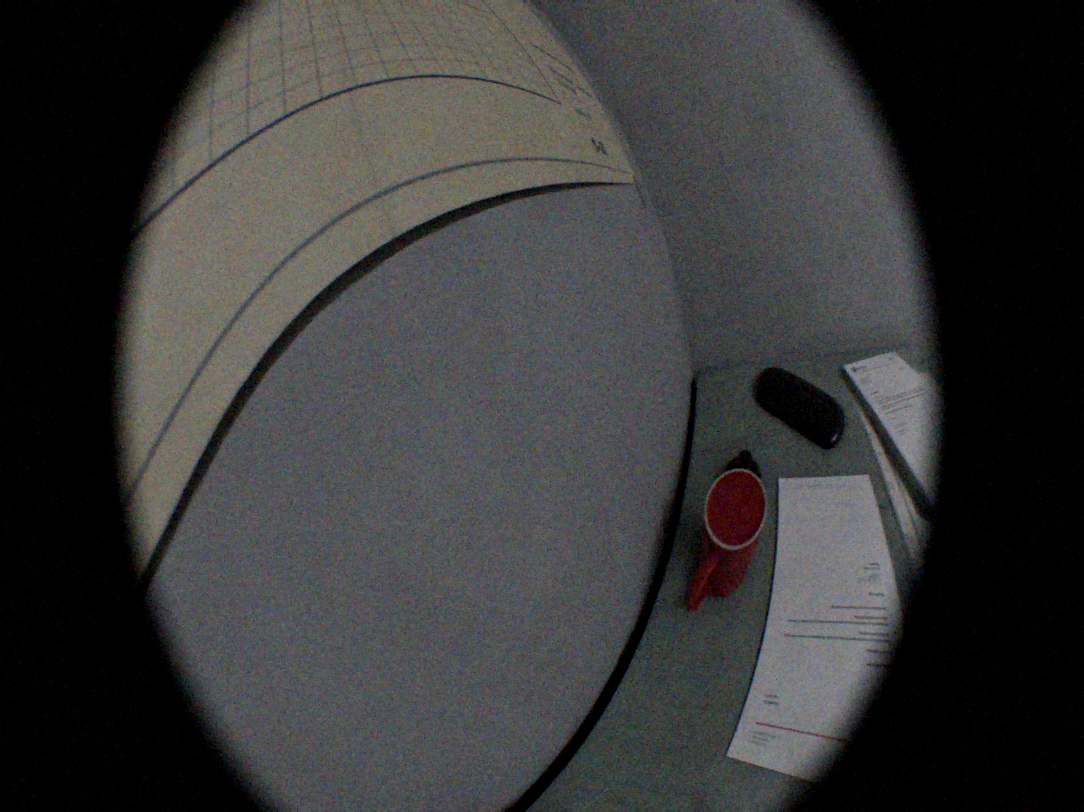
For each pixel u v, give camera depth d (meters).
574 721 0.133
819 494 0.091
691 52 0.114
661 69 0.186
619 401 0.171
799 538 0.096
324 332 0.051
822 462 0.104
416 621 0.063
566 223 0.138
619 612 0.179
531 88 0.121
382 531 0.061
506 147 0.100
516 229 0.108
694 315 0.434
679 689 0.108
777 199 0.158
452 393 0.083
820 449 0.115
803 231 0.131
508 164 0.100
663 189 0.351
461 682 0.070
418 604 0.065
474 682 0.075
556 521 0.118
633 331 0.201
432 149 0.070
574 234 0.144
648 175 0.356
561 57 0.187
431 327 0.078
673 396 0.311
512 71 0.106
